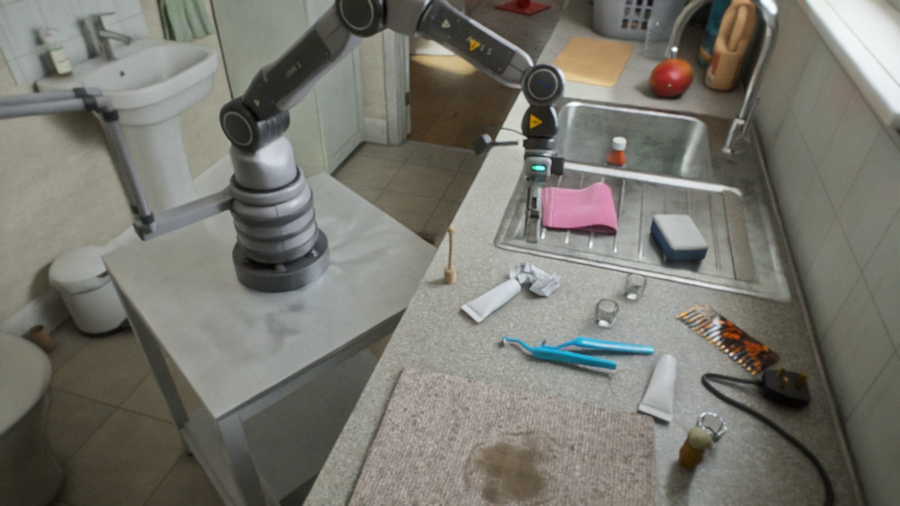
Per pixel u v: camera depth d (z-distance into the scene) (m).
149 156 2.163
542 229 1.111
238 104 1.016
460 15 0.782
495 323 0.899
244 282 1.212
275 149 1.100
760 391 0.801
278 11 2.537
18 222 1.941
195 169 2.736
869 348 0.733
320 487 0.676
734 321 0.912
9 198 1.896
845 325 0.807
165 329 1.112
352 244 1.341
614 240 1.085
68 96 0.894
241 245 1.184
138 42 2.221
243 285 1.219
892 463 0.641
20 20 1.818
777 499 0.675
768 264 1.027
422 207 2.835
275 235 1.143
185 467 1.694
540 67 0.766
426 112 3.742
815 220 0.984
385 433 0.724
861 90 0.838
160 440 1.765
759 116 1.476
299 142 2.916
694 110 1.571
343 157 3.112
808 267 0.974
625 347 0.848
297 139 2.909
